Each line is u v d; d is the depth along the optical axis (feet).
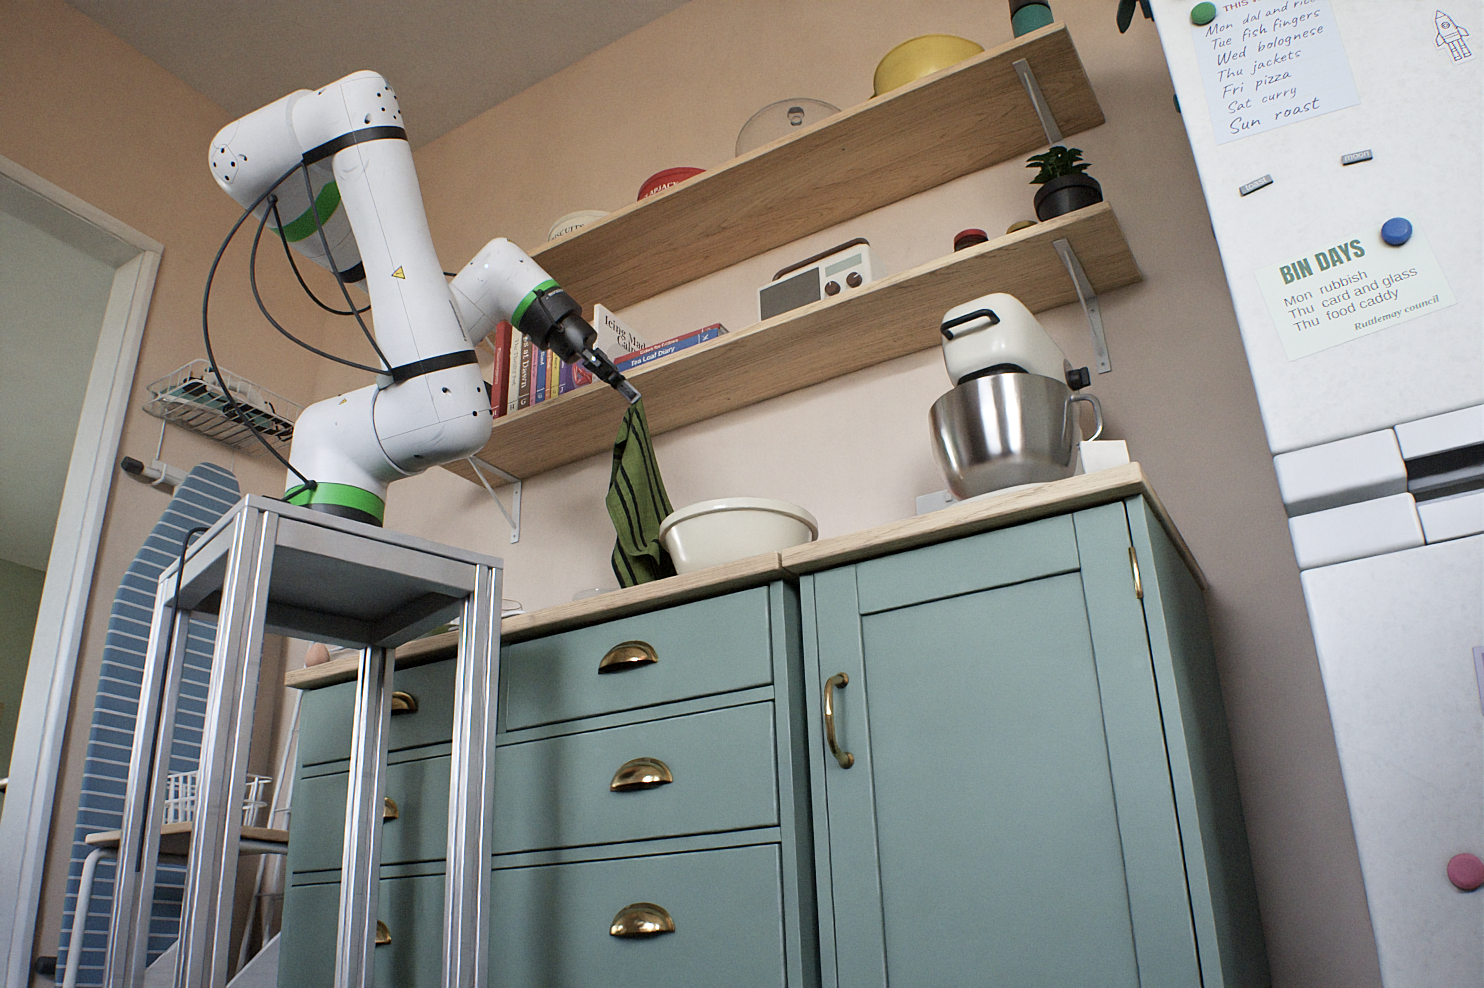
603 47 9.017
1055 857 3.747
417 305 4.456
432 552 4.444
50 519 17.516
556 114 9.060
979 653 4.128
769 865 4.270
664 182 6.958
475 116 9.689
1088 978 3.564
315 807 5.760
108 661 7.060
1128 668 3.793
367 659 5.199
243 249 9.268
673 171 6.961
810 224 7.042
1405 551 2.836
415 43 8.843
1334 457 3.005
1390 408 2.962
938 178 6.658
